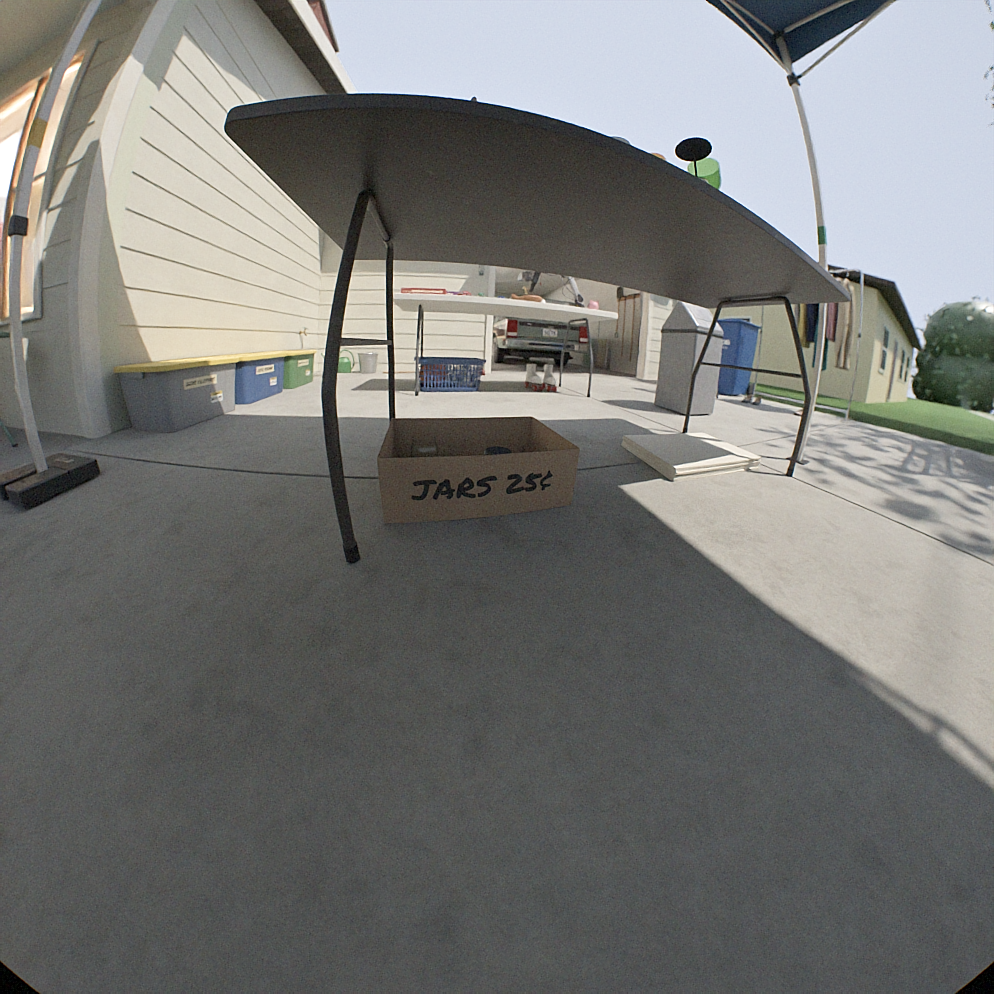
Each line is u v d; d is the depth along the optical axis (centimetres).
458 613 34.5
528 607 36.2
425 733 17.3
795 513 51.8
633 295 541.2
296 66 137.1
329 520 52.5
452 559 46.4
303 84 158.6
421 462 54.5
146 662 12.7
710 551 44.9
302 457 81.4
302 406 148.2
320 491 63.3
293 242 234.2
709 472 79.5
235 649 20.2
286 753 11.7
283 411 133.7
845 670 13.7
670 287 103.7
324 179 38.7
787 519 50.1
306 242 262.8
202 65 60.6
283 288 230.4
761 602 29.7
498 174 41.6
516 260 94.6
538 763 14.8
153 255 81.5
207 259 122.9
